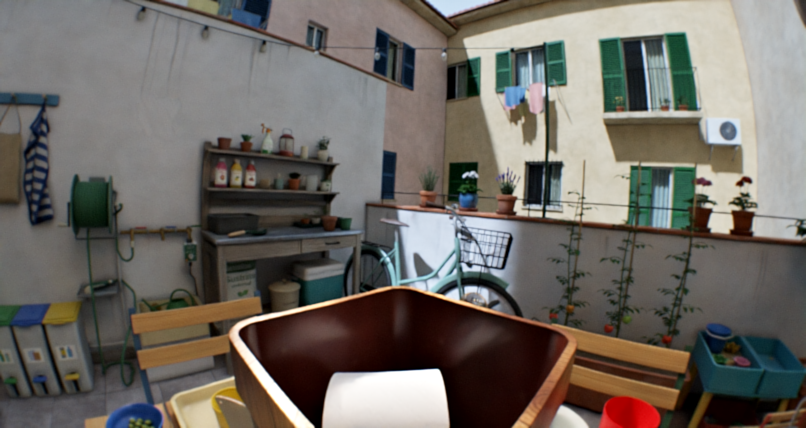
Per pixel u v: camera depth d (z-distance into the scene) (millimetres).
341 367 325
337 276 2238
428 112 8271
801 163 2032
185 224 1693
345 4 5727
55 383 792
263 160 2099
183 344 676
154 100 1465
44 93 920
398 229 2657
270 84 2075
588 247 1619
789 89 2109
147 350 599
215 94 1769
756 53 2995
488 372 302
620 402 325
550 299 1767
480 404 304
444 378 342
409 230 2571
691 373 1070
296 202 2298
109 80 1227
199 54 1638
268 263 2180
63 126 1050
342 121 2639
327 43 5516
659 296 1320
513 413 274
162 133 1533
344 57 5880
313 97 2381
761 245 922
